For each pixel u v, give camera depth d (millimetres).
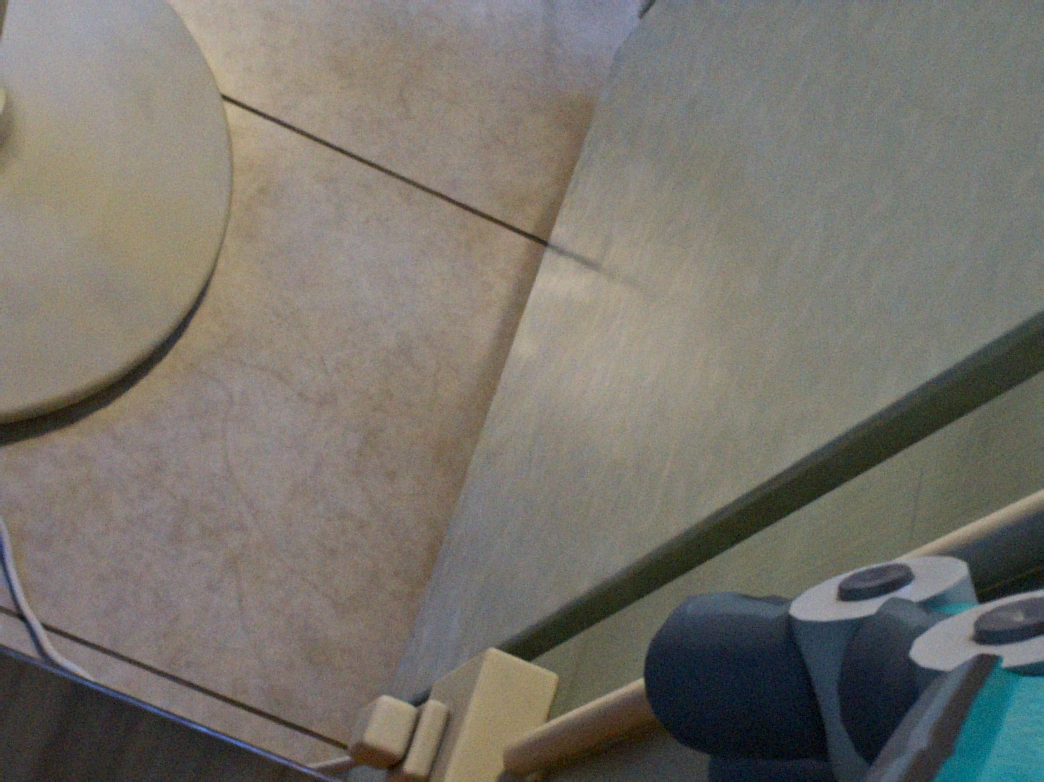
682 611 98
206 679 1302
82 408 1329
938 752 67
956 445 563
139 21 1387
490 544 1191
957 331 651
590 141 1435
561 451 1117
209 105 1391
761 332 854
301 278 1404
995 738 69
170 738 503
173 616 1307
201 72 1397
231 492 1343
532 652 1051
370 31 1479
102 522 1311
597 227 1282
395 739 844
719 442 846
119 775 496
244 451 1355
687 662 95
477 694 835
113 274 1322
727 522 810
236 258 1394
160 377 1352
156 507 1325
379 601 1352
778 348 823
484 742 829
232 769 505
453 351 1423
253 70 1440
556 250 1384
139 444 1334
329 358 1393
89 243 1315
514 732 834
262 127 1429
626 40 1468
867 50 878
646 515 904
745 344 869
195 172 1368
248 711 1305
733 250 951
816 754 92
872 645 85
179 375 1356
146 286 1332
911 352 682
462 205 1461
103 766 496
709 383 896
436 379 1413
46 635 1279
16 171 1300
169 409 1347
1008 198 657
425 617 1286
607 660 796
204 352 1367
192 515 1331
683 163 1126
